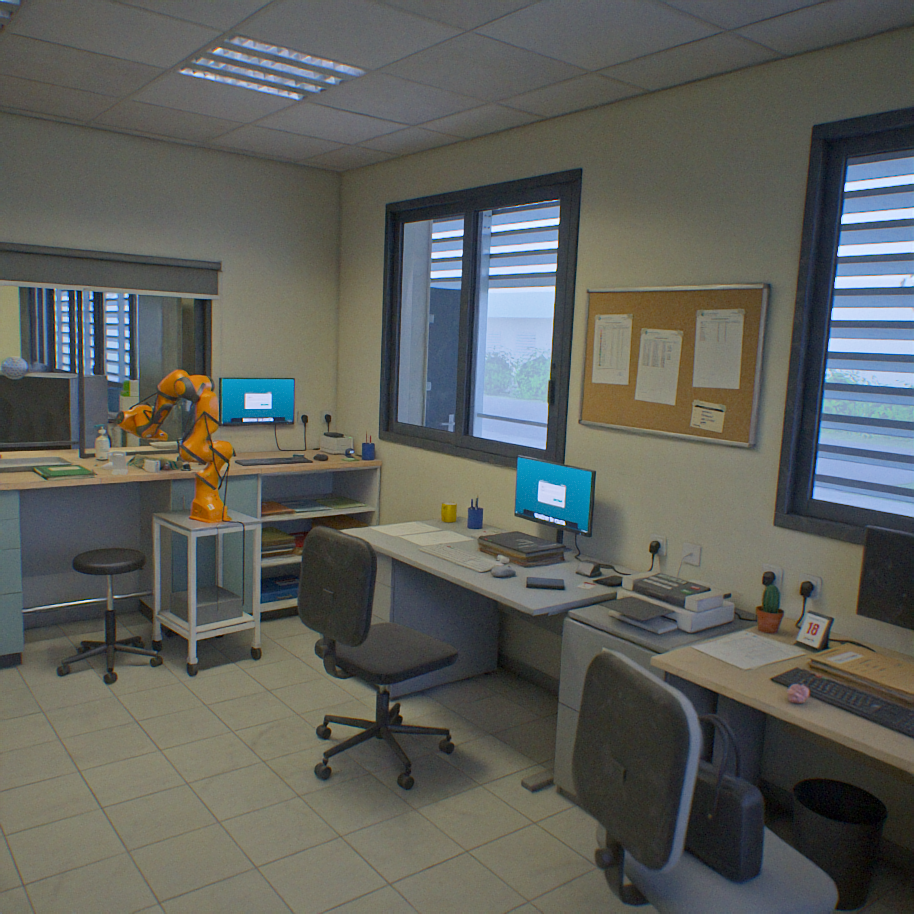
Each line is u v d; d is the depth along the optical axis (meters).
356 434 5.430
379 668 3.116
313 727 3.626
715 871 1.969
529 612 3.037
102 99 3.914
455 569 3.498
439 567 3.517
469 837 2.870
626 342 3.592
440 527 4.268
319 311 5.455
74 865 2.629
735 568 3.240
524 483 3.978
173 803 2.997
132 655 4.326
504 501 4.302
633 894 1.990
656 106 3.424
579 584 3.358
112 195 4.601
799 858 2.052
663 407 3.455
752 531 3.173
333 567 3.112
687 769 1.734
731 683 2.421
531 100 3.628
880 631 2.809
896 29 2.661
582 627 2.998
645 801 1.823
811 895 1.917
